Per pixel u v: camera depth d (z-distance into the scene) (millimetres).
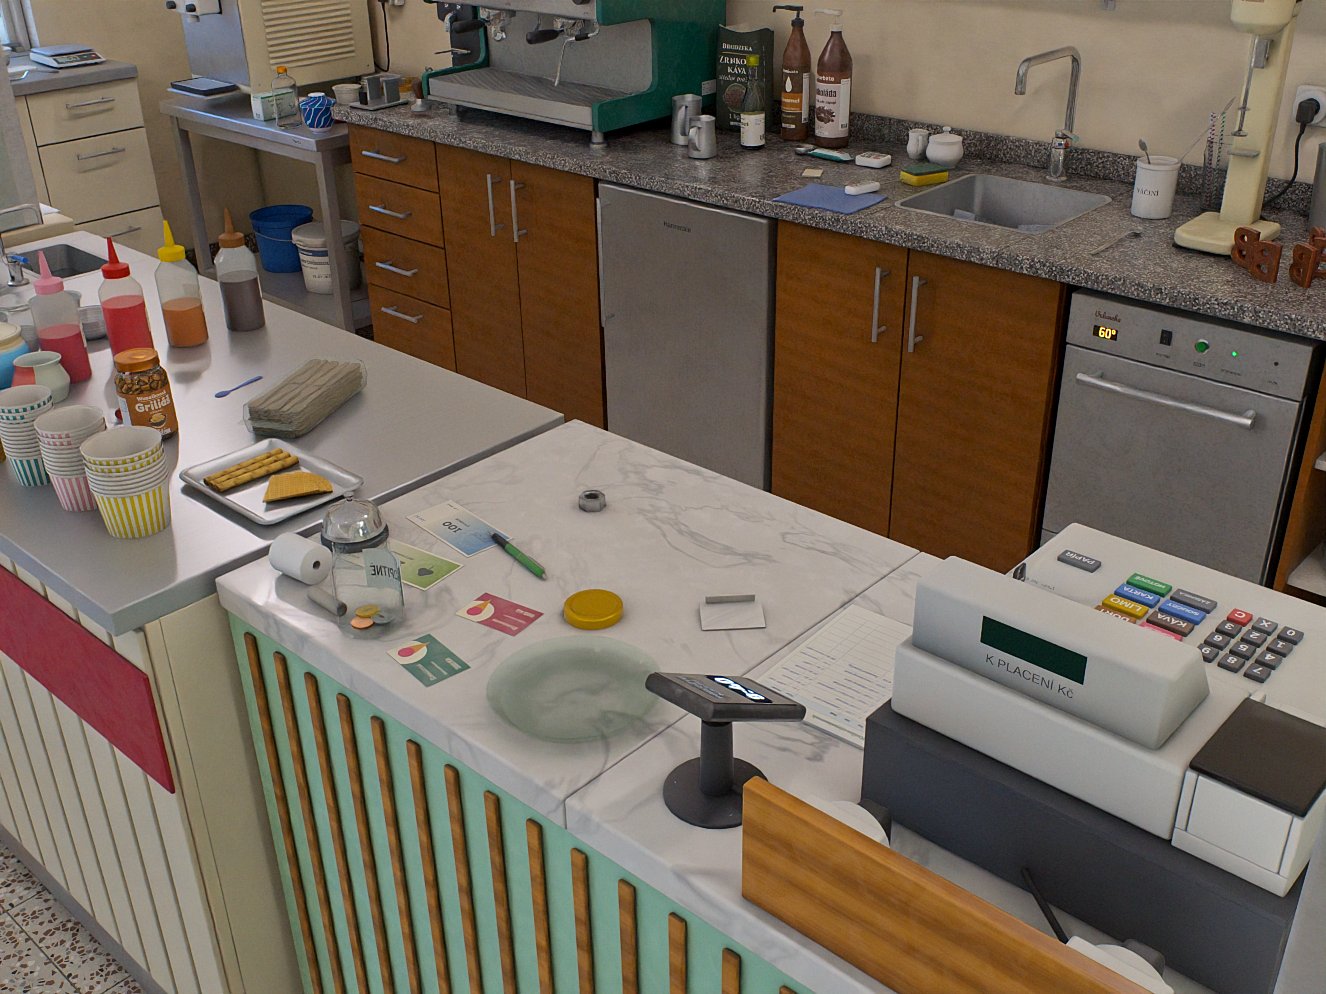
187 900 1803
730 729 1190
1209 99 2899
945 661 1116
